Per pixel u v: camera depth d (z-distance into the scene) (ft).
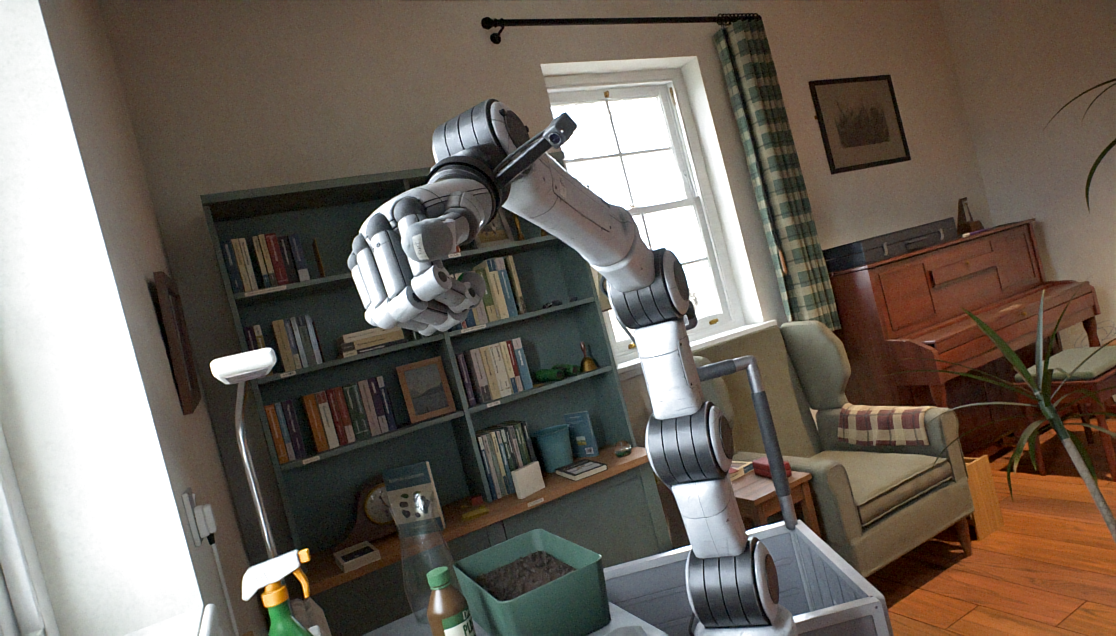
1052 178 13.251
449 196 1.557
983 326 4.828
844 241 12.271
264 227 7.735
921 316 11.098
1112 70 12.010
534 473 7.857
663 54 10.779
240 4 7.944
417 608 7.166
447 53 9.082
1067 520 8.917
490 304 8.345
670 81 11.389
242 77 7.874
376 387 7.694
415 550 6.908
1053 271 13.632
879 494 7.865
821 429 10.254
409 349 8.357
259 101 7.933
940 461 8.402
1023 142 13.554
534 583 3.432
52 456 2.901
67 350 2.962
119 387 3.035
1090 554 7.954
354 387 7.568
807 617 3.935
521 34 9.631
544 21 9.401
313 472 7.714
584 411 8.964
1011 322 10.888
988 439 11.561
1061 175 13.102
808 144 12.093
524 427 8.230
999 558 8.395
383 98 8.618
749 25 11.035
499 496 7.981
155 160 7.383
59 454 2.913
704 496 3.225
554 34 9.884
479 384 8.206
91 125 3.762
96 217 3.059
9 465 2.796
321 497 7.726
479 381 8.210
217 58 7.772
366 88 8.531
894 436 9.075
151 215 6.561
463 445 8.237
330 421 7.414
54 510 2.886
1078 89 12.525
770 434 5.324
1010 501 9.932
